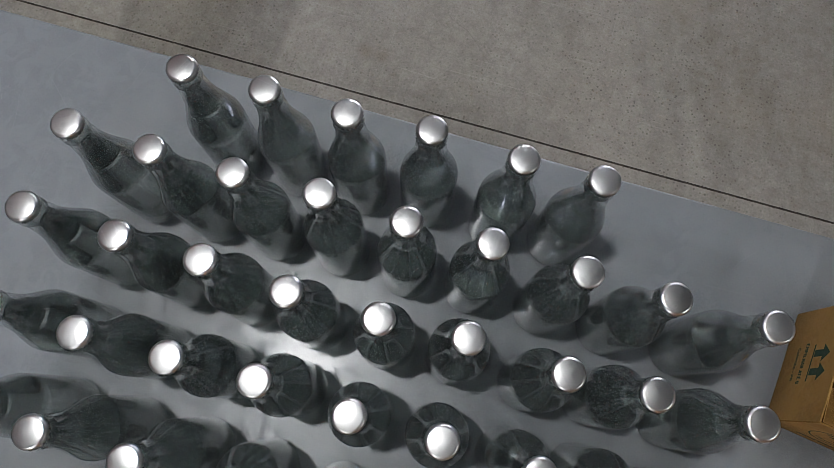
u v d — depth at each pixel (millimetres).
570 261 791
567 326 773
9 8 1710
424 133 585
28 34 860
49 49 855
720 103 1658
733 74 1677
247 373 534
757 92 1666
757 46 1697
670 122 1645
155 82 844
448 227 801
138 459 518
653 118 1647
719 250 796
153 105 837
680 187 1604
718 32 1706
